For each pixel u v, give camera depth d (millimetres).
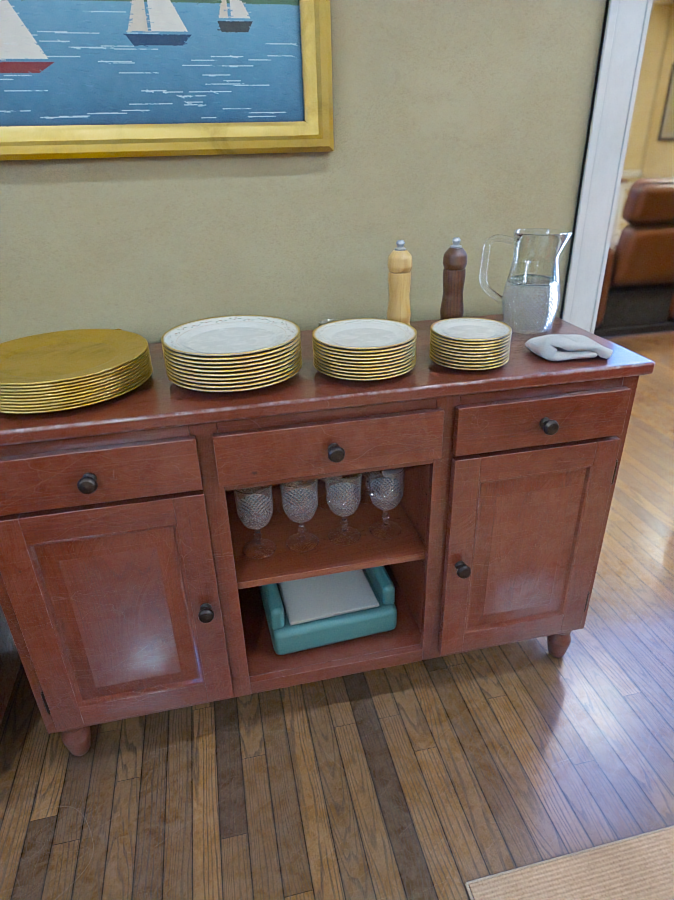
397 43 1286
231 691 1378
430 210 1459
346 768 1376
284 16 1215
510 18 1313
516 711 1503
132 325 1423
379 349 1126
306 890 1154
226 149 1274
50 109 1197
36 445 1041
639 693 1544
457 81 1345
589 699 1531
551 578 1450
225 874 1182
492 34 1319
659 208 3794
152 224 1336
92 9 1143
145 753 1422
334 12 1236
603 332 4241
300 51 1248
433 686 1578
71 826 1272
